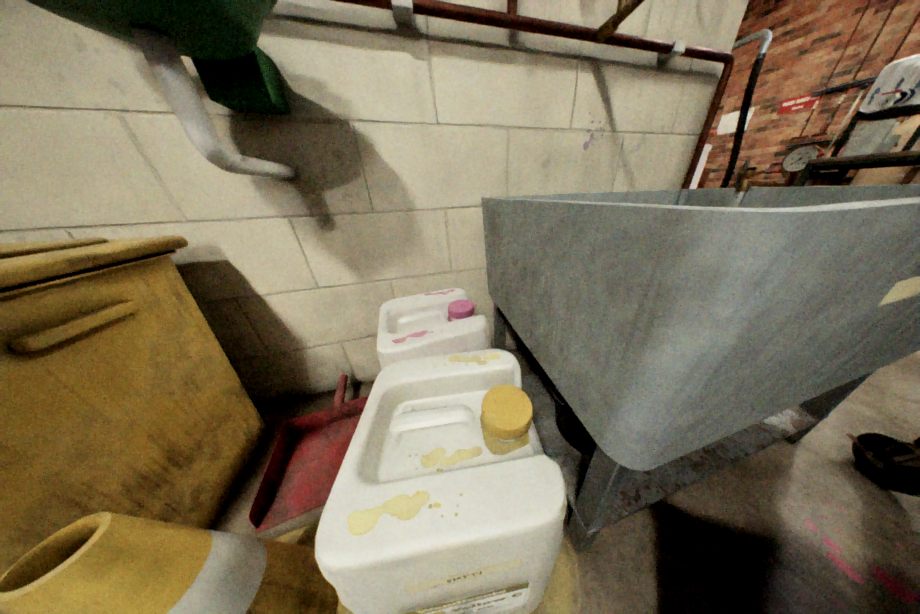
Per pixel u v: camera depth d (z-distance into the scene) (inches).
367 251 24.65
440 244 26.63
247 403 23.16
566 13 20.67
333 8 16.67
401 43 18.47
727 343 5.93
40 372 11.19
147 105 16.16
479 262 29.11
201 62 14.40
